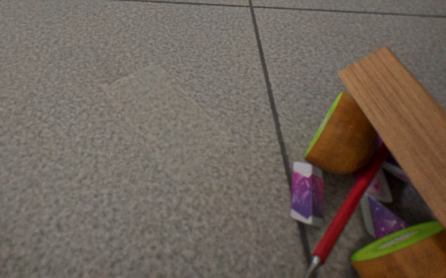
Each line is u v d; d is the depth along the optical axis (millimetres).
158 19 491
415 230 264
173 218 294
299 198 300
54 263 271
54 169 323
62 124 358
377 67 267
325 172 330
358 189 292
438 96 405
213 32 473
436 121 240
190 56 436
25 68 414
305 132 360
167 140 347
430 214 309
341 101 311
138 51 440
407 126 246
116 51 439
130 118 365
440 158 233
